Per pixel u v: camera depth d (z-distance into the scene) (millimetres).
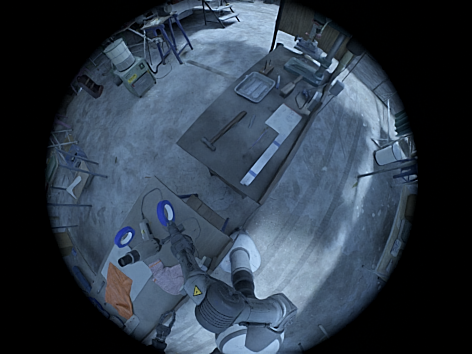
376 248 1218
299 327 1064
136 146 1540
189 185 1433
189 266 269
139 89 1577
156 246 539
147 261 571
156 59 1901
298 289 1188
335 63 1867
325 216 1342
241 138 664
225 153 650
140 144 1543
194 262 298
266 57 795
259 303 245
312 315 1094
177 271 559
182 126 1572
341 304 1092
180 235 406
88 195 1425
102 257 1259
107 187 1443
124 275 540
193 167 1470
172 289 540
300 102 709
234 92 723
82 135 1632
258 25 2124
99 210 1384
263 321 212
